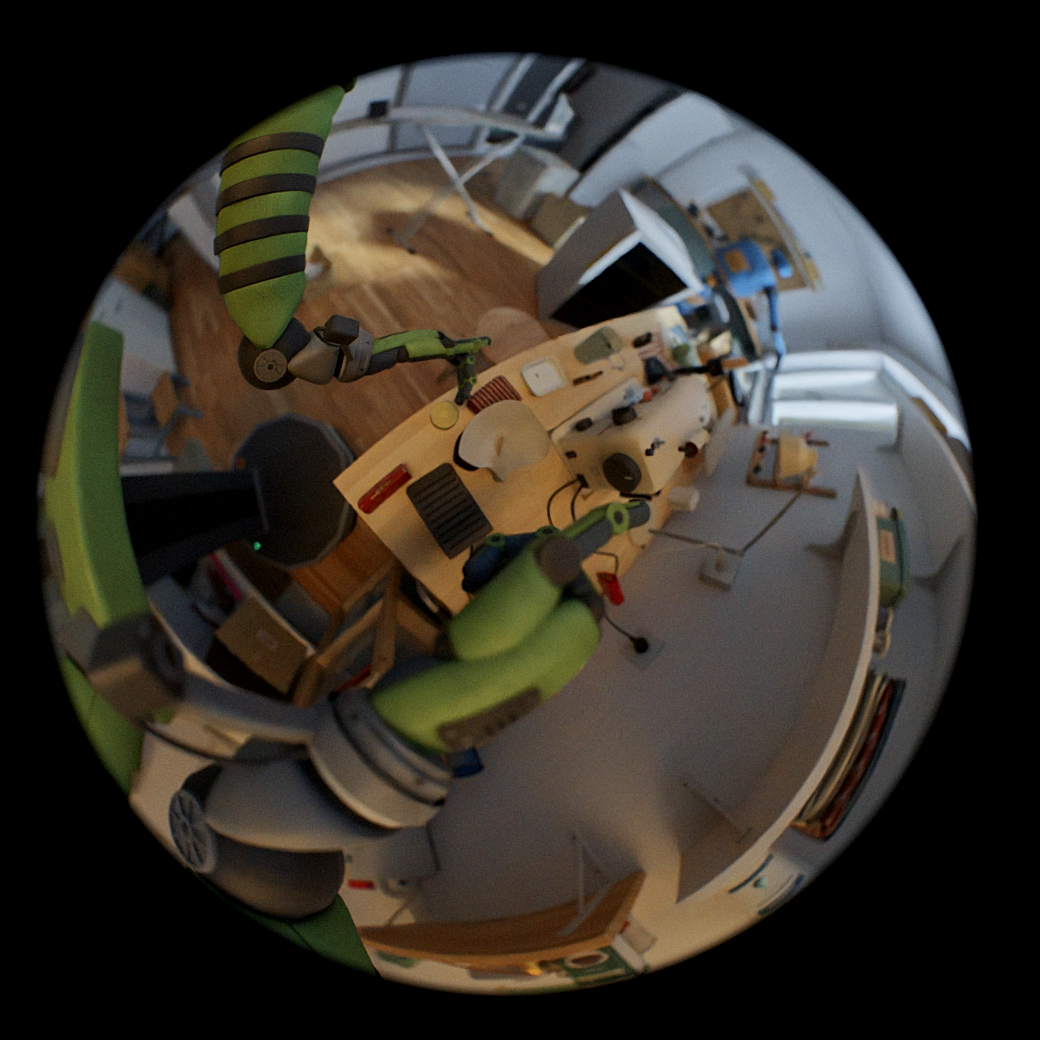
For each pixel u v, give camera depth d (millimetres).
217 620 404
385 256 653
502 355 655
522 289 1000
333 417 832
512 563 93
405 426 353
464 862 140
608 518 105
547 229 813
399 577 762
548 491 478
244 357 81
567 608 84
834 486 231
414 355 204
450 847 180
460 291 887
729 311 1143
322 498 685
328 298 627
